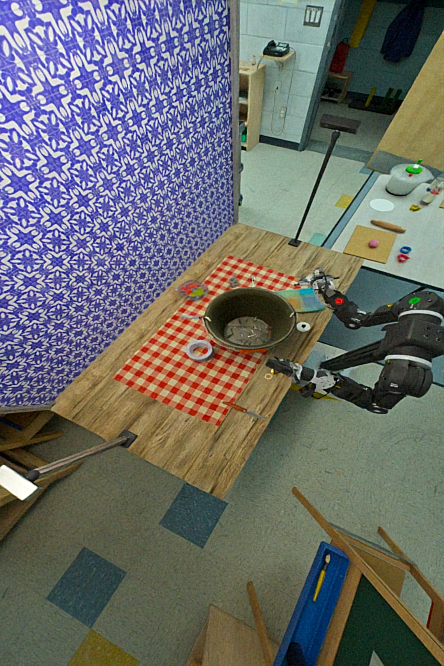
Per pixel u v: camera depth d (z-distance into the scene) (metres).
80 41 0.403
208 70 0.641
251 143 3.013
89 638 1.151
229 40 0.643
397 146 2.543
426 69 2.005
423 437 1.555
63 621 1.176
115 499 1.400
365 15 2.917
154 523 1.350
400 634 0.648
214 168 0.906
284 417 1.608
